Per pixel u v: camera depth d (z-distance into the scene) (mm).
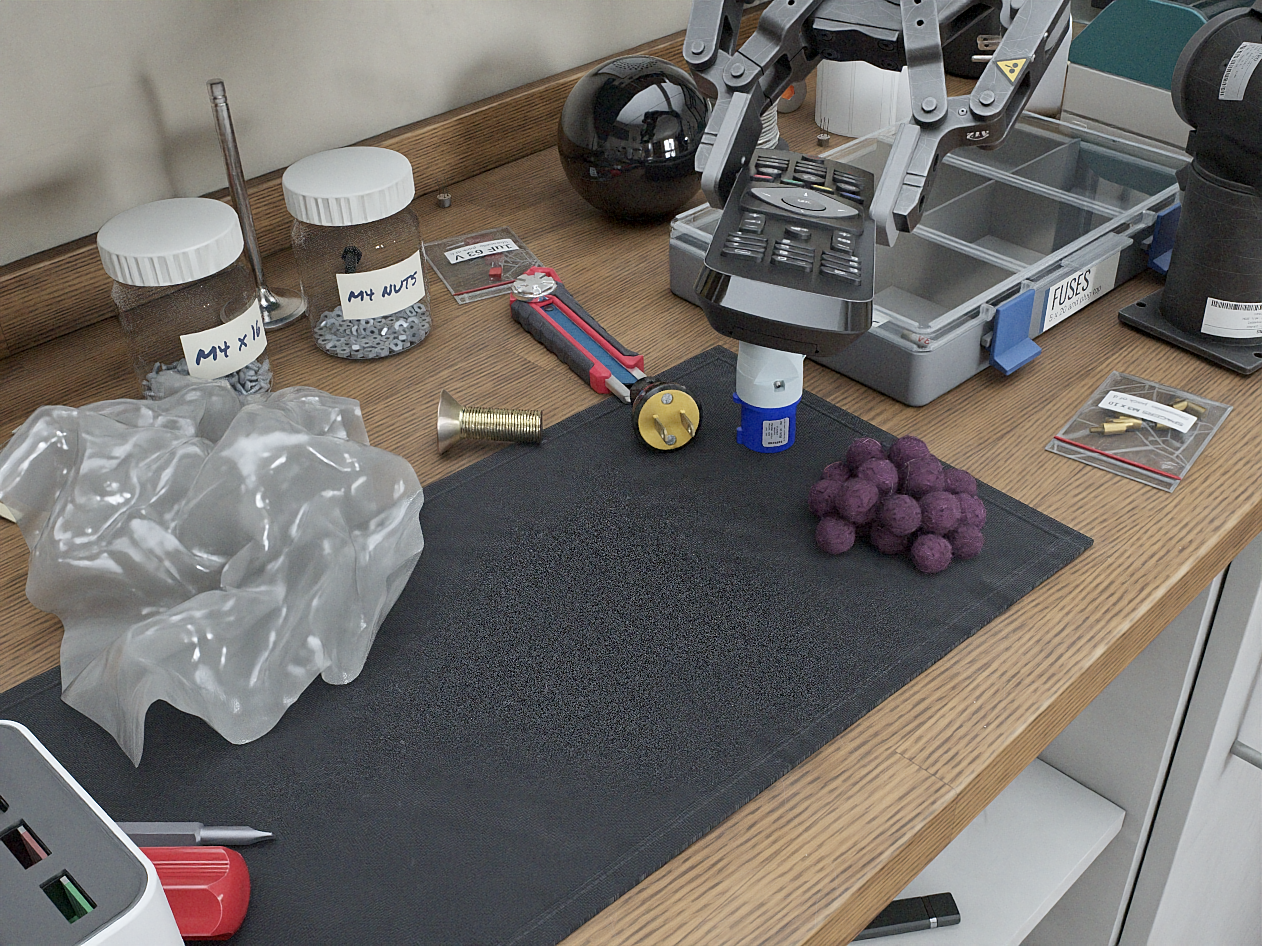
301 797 457
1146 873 833
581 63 952
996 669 501
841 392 664
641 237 817
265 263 805
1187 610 711
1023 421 637
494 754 470
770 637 515
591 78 794
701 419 615
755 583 541
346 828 445
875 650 507
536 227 834
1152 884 834
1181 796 785
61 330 737
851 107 927
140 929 245
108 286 746
